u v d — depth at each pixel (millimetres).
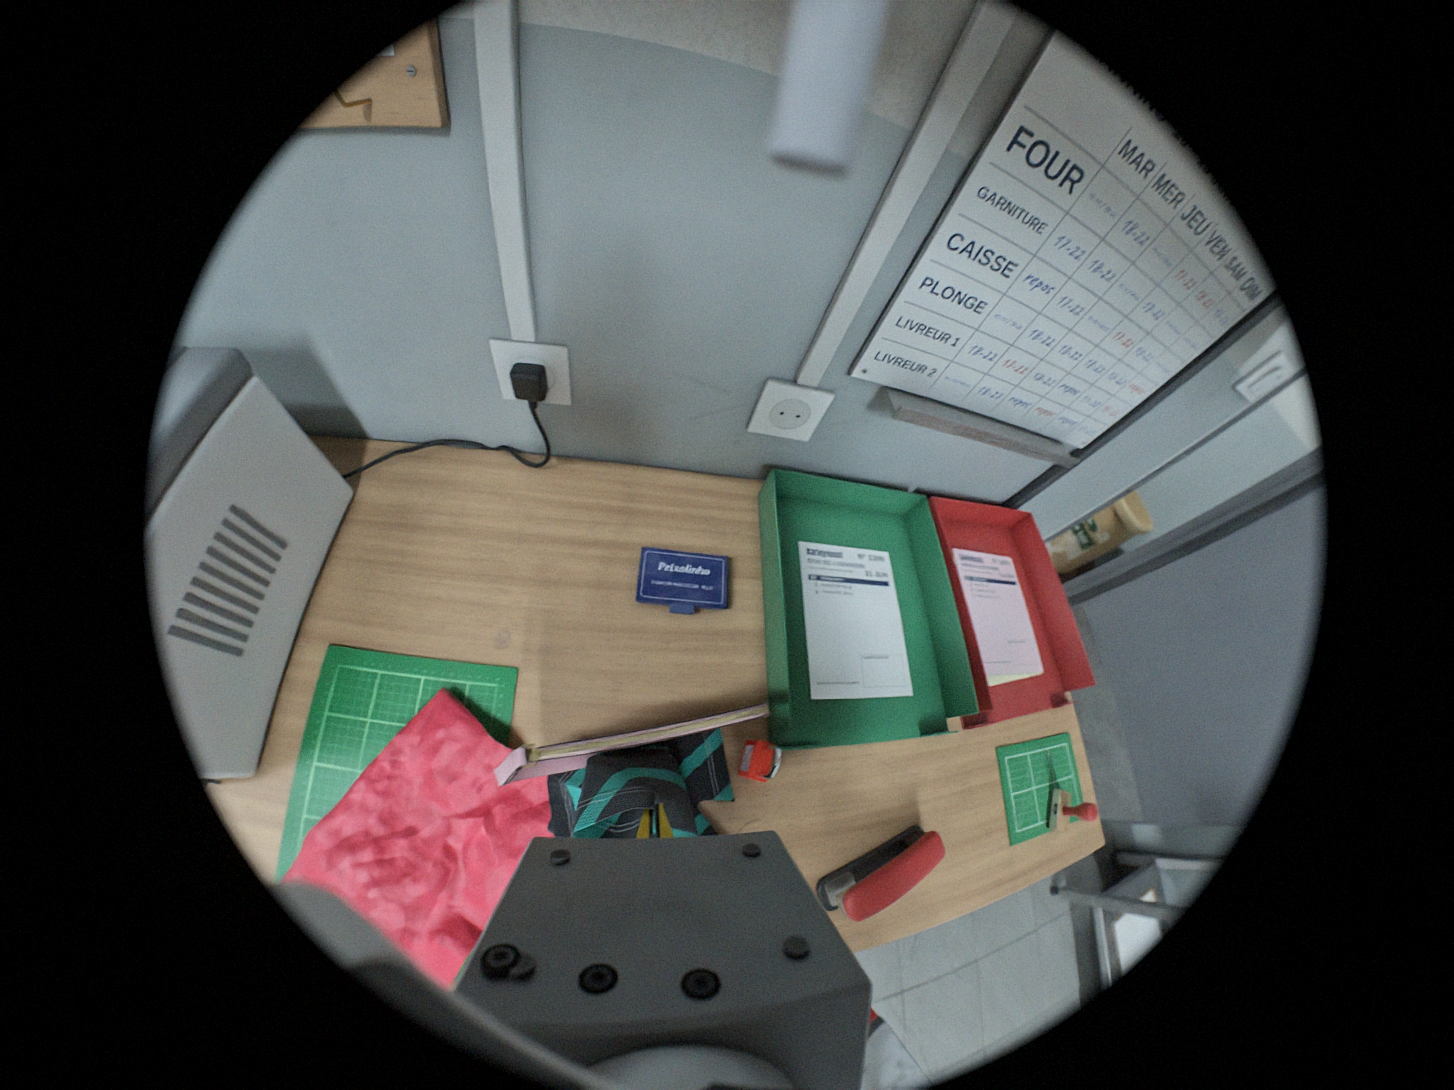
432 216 243
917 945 869
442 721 315
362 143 185
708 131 220
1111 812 1084
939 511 620
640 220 273
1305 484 698
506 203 237
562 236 277
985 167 222
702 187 254
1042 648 570
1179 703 962
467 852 275
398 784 285
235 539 236
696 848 109
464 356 367
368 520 399
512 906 73
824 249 300
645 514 507
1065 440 500
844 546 562
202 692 197
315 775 263
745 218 277
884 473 589
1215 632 894
